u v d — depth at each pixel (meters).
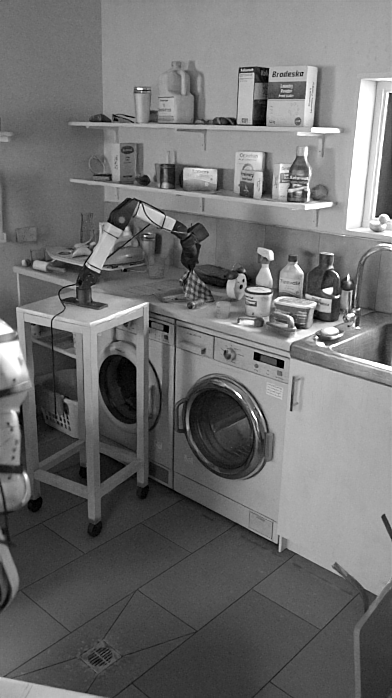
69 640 2.159
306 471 2.428
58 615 2.268
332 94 2.721
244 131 3.062
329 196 2.835
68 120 3.532
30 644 2.139
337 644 2.174
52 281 3.266
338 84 2.693
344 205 2.783
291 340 2.371
